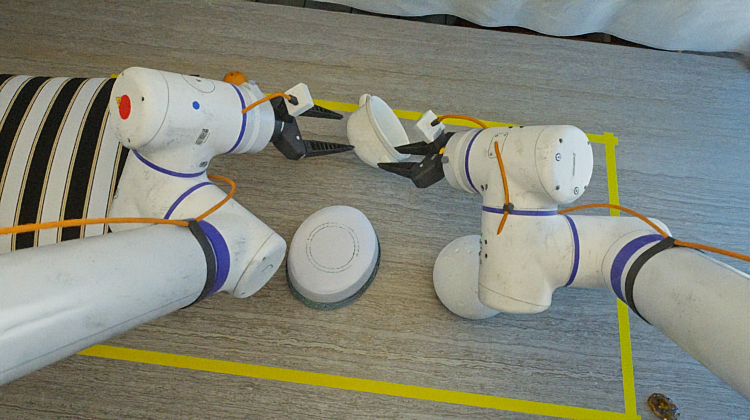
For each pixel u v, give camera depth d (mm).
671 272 546
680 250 575
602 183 1100
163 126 617
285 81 1158
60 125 940
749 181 1120
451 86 1175
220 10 1225
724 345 447
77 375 905
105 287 443
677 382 951
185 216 670
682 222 1075
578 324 983
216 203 685
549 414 919
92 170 912
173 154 662
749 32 1192
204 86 665
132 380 906
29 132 929
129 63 1155
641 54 1237
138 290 477
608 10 1188
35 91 985
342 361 936
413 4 1212
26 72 1133
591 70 1212
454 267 879
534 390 933
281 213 1038
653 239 621
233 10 1227
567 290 1007
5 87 988
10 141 919
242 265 642
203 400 900
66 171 902
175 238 548
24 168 898
